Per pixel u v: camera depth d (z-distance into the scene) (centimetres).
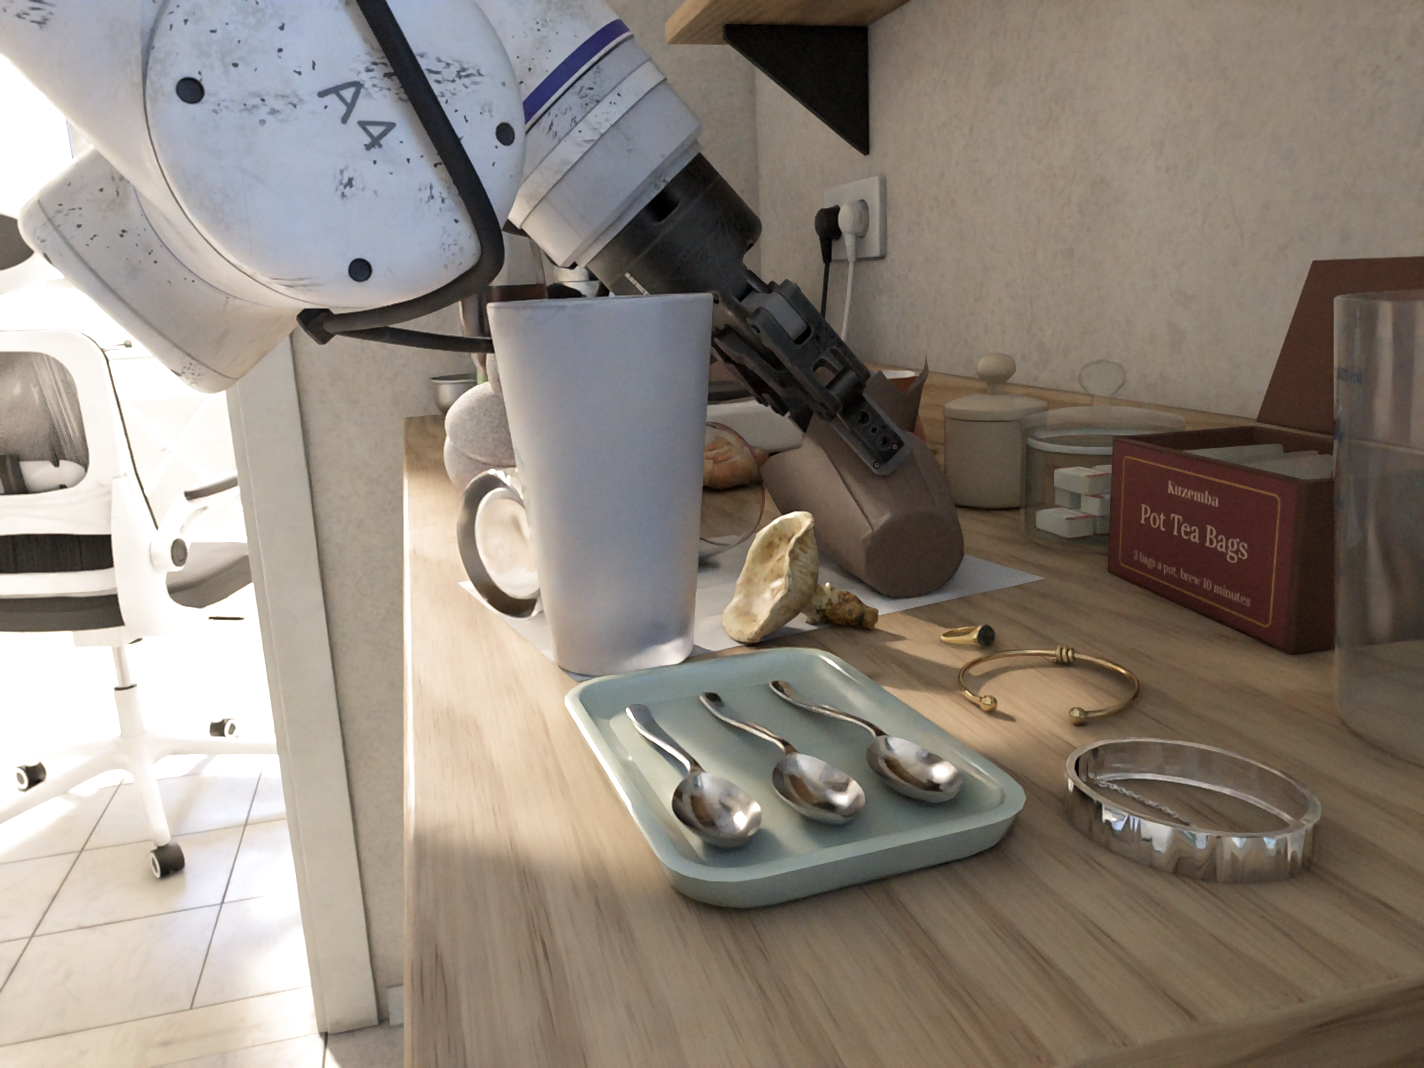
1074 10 77.3
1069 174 79.8
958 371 99.0
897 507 50.3
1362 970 23.7
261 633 142.2
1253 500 43.7
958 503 71.4
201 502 203.8
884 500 50.9
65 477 192.8
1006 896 27.1
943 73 96.1
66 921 187.2
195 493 201.2
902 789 30.3
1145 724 36.8
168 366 42.1
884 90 107.8
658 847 27.4
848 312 115.2
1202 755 32.2
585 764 35.6
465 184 29.2
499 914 27.3
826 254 120.3
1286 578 42.2
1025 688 40.4
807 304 46.5
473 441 72.1
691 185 48.1
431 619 52.1
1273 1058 22.9
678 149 47.0
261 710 279.6
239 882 197.3
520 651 47.0
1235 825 30.0
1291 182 60.2
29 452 191.8
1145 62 70.7
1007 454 69.1
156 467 448.3
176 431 447.5
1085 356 80.2
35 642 345.3
